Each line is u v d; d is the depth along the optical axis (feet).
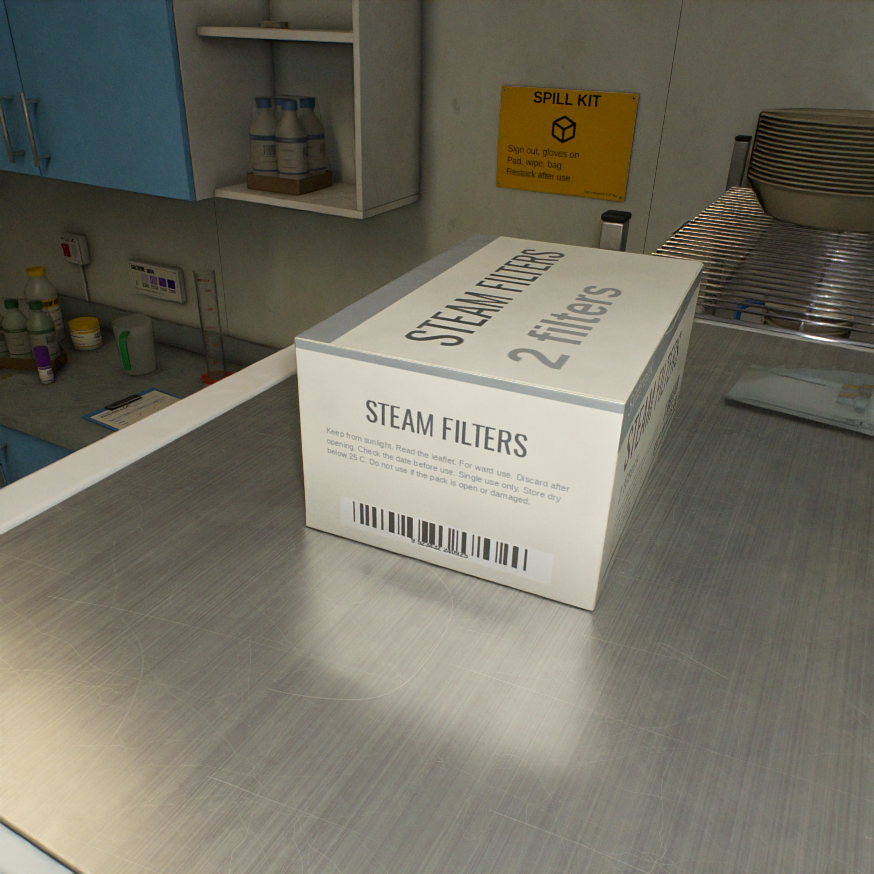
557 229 5.778
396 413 1.211
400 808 0.907
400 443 1.232
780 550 1.374
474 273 1.566
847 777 0.962
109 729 0.997
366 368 1.199
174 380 7.499
